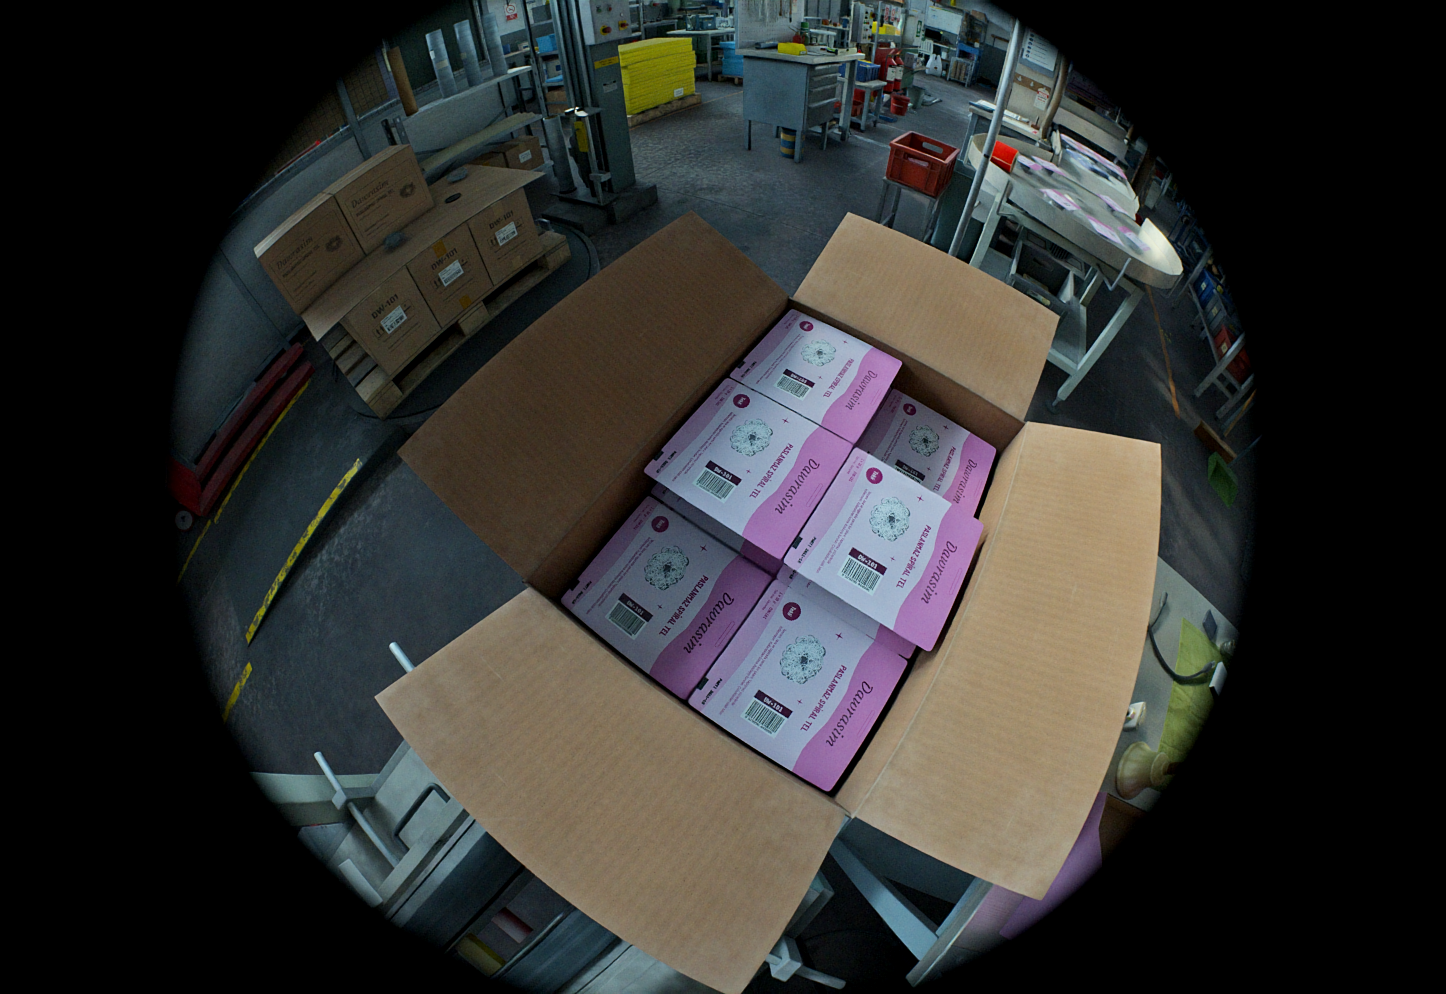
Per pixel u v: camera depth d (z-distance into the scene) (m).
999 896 0.270
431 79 1.773
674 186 2.532
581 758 0.231
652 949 0.144
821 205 2.377
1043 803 0.173
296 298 1.192
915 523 0.350
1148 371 1.751
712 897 0.178
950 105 4.424
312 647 1.156
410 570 1.321
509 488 0.328
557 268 1.973
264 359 1.846
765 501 0.364
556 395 0.356
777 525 0.354
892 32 2.894
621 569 0.383
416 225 1.462
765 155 2.808
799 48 2.005
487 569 1.327
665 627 0.357
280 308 1.799
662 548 0.392
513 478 0.331
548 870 0.169
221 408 1.653
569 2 1.230
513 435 0.337
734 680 0.335
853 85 2.564
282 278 1.086
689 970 0.137
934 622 0.309
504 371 0.343
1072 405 1.610
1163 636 0.391
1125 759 0.316
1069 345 1.443
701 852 0.201
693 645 0.350
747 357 0.442
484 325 1.795
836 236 0.470
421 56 1.576
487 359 1.686
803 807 0.236
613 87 1.742
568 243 2.094
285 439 1.582
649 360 0.392
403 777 0.509
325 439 1.545
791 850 0.210
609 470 0.361
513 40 3.769
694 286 0.426
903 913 0.382
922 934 0.313
